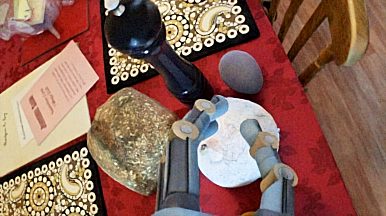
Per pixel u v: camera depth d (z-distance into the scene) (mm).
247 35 425
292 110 374
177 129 129
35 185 491
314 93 1078
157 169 362
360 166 943
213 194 378
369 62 1031
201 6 473
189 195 101
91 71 515
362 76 1027
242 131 174
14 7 680
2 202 512
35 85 564
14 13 670
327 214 321
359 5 298
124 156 359
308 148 352
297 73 1125
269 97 390
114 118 367
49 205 466
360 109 997
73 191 456
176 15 486
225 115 294
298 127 364
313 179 339
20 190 502
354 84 1030
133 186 367
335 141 999
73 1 609
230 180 300
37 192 484
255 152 164
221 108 161
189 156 116
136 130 355
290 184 135
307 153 351
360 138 969
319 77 1088
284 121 373
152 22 213
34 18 554
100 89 502
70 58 547
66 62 548
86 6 585
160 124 364
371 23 1069
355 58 317
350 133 987
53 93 538
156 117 368
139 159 351
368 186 914
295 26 1186
